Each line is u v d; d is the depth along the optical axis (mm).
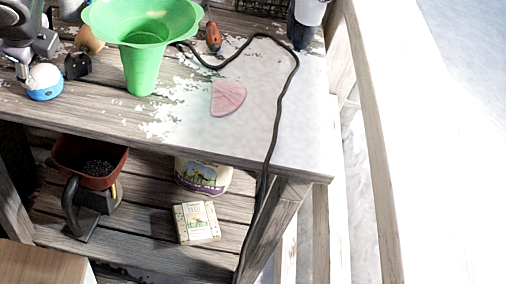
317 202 764
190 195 1131
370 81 467
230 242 1061
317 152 564
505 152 1149
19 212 837
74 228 909
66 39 623
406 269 306
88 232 974
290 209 632
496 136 1210
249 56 676
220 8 768
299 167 539
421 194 363
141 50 485
